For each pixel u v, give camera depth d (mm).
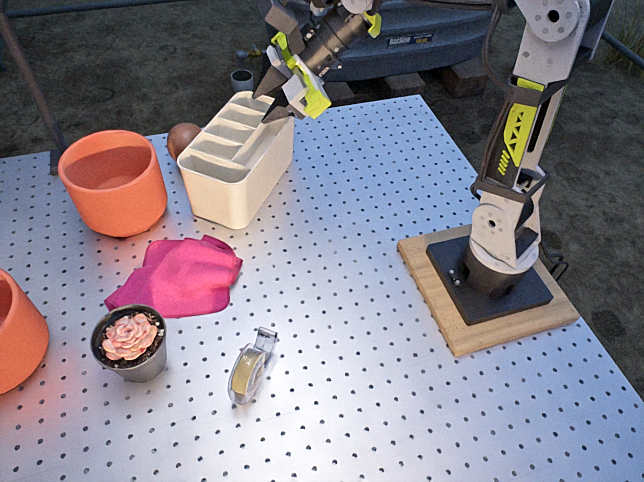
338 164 901
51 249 749
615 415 630
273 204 831
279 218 812
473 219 644
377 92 2567
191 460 571
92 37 2790
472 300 692
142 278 709
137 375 591
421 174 896
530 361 671
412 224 818
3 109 2351
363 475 571
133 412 602
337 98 2317
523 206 617
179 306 696
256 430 596
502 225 613
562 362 673
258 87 731
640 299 1840
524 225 669
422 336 687
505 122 531
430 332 692
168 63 2665
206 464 569
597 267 1926
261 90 736
